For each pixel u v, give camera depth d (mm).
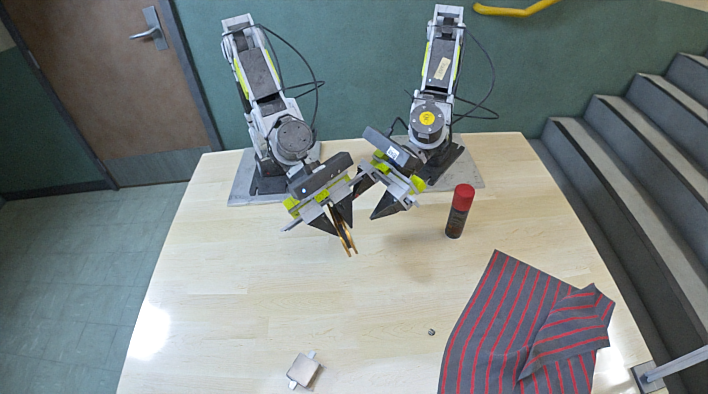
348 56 1452
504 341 549
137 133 1646
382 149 563
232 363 541
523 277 643
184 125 1647
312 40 1379
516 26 1341
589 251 675
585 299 577
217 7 1213
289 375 501
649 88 1414
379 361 543
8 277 1430
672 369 391
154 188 1949
